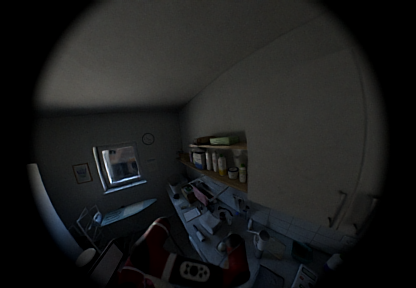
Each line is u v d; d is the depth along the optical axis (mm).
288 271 204
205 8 203
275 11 178
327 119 147
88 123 776
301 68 167
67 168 539
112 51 272
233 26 297
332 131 140
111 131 1037
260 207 645
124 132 1189
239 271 146
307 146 204
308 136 199
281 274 205
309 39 205
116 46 258
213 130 1041
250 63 533
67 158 551
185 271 134
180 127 1921
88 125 778
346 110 102
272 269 251
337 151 132
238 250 220
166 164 1719
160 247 192
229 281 120
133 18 170
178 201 1181
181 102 1407
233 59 575
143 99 994
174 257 170
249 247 449
